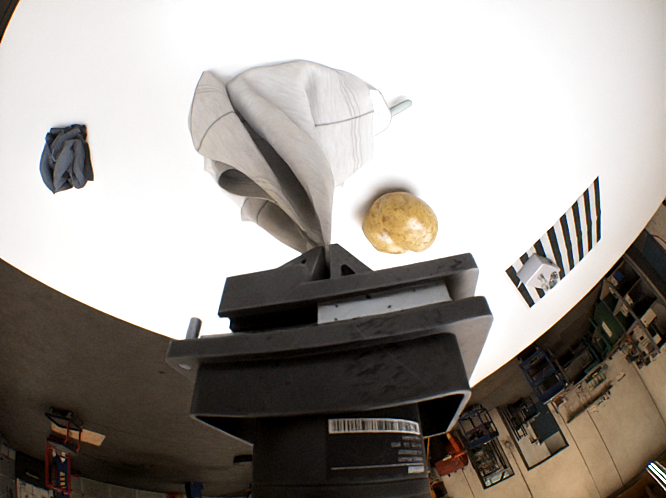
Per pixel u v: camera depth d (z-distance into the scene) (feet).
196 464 11.863
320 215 0.518
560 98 1.013
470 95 0.932
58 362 4.612
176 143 0.786
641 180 1.724
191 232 0.996
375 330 0.266
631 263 9.316
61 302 3.721
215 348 0.284
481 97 0.946
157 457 10.291
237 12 0.599
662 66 0.943
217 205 0.962
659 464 7.263
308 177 0.551
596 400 16.004
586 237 1.900
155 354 5.210
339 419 0.234
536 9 0.719
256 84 0.705
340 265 0.451
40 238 0.773
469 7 0.708
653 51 0.857
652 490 6.783
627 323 10.655
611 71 0.947
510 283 1.892
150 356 5.215
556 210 1.528
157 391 6.172
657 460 8.837
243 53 0.682
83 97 0.580
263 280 0.340
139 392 6.050
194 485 15.766
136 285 1.063
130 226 0.900
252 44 0.672
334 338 0.268
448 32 0.762
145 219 0.905
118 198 0.822
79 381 5.234
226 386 0.264
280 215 0.661
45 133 0.580
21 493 7.301
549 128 1.112
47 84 0.493
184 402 6.811
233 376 0.271
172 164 0.822
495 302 2.007
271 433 0.242
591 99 1.048
